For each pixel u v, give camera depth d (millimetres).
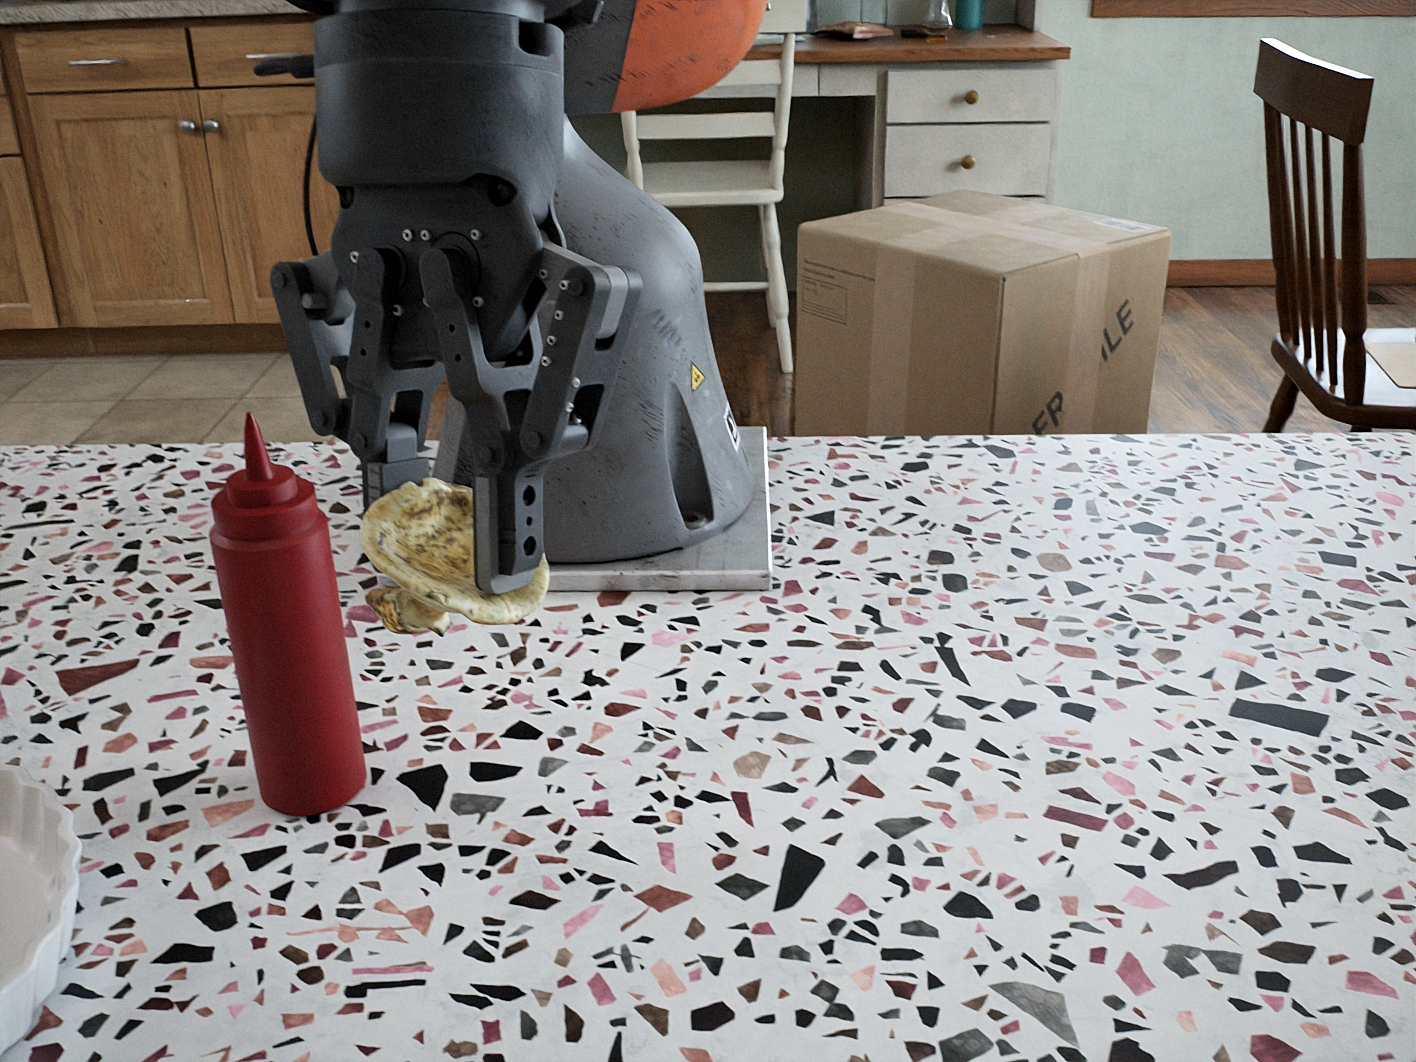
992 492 1037
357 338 429
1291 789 695
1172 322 3764
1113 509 1005
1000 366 2371
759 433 1116
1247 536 960
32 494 1073
